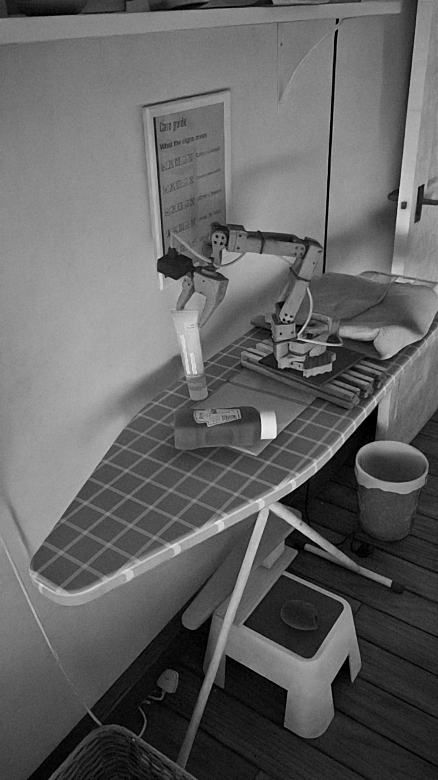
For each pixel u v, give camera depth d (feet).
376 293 4.827
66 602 2.606
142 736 4.996
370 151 6.197
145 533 2.861
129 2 3.247
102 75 3.228
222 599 4.796
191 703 5.216
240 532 6.048
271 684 5.328
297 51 4.658
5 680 3.838
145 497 3.076
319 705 4.828
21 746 4.138
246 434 3.268
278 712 5.113
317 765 4.743
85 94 3.172
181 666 5.518
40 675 4.106
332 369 3.821
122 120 3.421
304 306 4.889
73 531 2.894
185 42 3.663
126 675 4.961
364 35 5.456
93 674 4.612
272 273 5.229
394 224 7.283
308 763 4.758
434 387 8.321
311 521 7.024
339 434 3.462
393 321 4.502
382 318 4.529
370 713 5.070
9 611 3.707
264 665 4.911
